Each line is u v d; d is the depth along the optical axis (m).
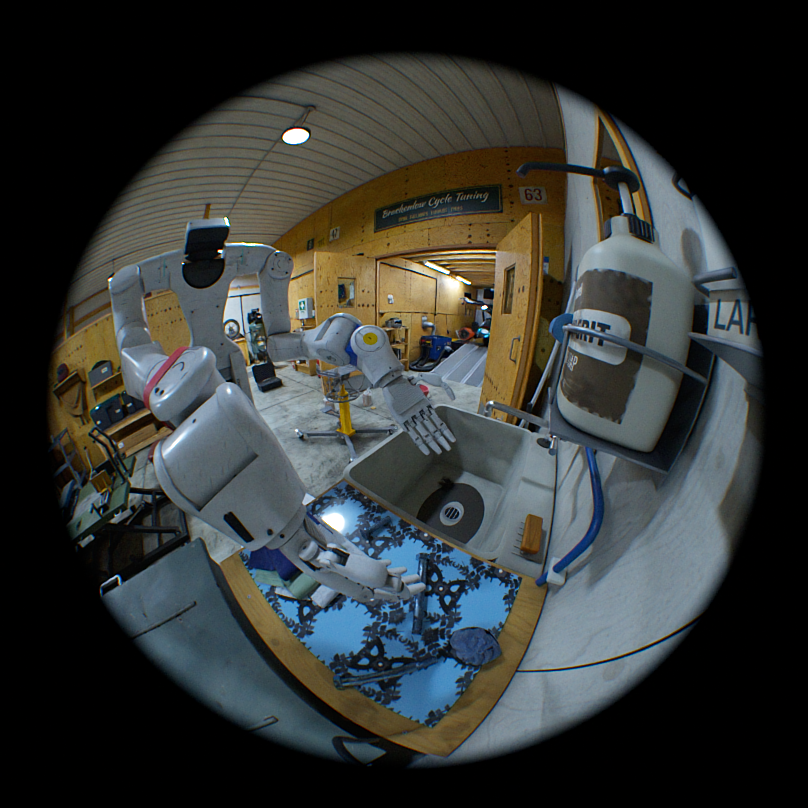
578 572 0.175
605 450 0.129
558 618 0.141
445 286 5.527
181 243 1.821
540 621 0.173
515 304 1.384
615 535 0.141
